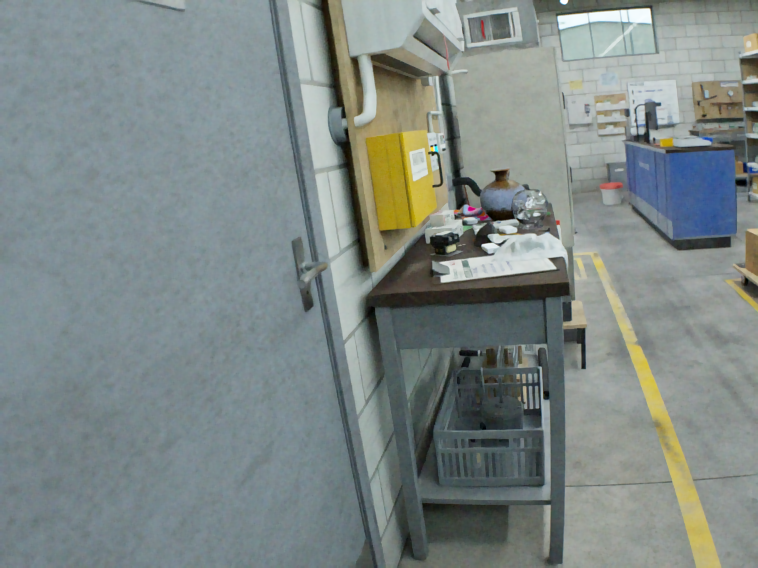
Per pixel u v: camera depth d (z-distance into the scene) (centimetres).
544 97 267.1
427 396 205.3
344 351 125.7
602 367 260.9
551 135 271.8
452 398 186.6
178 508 67.4
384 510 146.1
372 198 134.8
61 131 52.8
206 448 75.1
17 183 47.2
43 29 49.3
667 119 770.3
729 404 202.8
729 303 307.1
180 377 71.1
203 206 78.9
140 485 61.1
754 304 297.3
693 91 738.3
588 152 828.4
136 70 64.7
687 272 379.8
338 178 129.7
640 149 542.3
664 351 263.8
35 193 49.5
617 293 362.2
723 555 128.6
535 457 147.4
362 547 131.7
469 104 279.1
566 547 150.0
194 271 75.9
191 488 70.6
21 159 47.6
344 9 121.2
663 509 155.1
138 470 61.1
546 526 161.2
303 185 112.2
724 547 131.4
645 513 155.6
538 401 198.2
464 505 179.5
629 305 336.2
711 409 202.9
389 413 157.0
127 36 62.7
